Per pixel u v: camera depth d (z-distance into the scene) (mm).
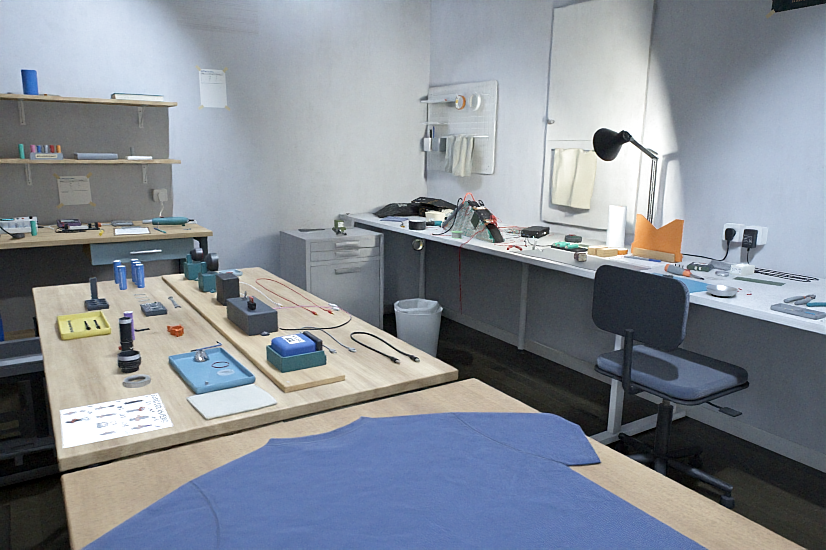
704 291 2051
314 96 3878
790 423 2457
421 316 3387
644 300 1973
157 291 1830
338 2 3850
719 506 775
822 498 2182
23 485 2171
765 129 2429
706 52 2601
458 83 4037
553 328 3521
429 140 4224
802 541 1938
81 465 881
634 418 2803
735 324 2609
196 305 1636
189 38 3425
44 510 2027
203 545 675
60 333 1392
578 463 868
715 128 2600
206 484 795
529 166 3557
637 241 2697
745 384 2103
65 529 1930
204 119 3547
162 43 3356
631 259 2591
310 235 3556
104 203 3346
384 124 4182
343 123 4018
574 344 3396
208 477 811
